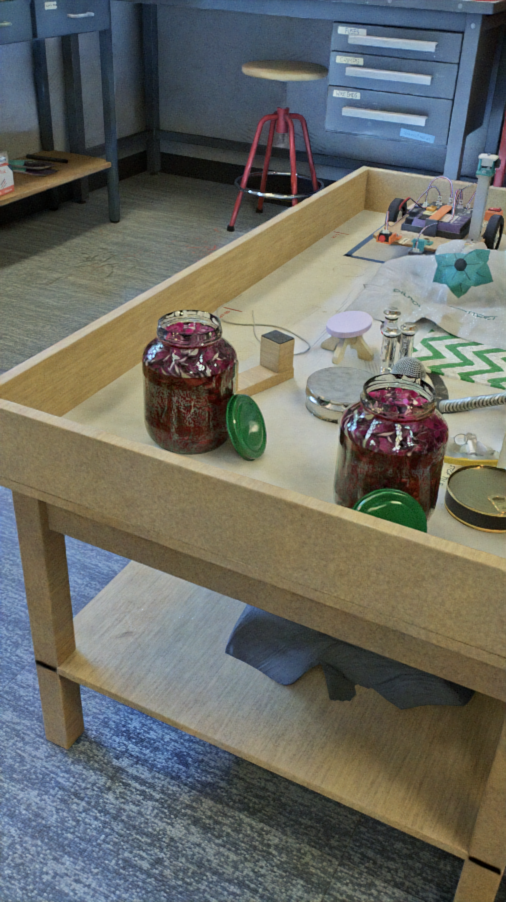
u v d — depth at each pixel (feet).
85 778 4.189
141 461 2.991
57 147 11.911
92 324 3.874
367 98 9.739
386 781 3.543
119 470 3.064
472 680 2.925
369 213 6.556
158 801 4.095
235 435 3.380
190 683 3.956
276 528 2.843
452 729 3.784
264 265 5.269
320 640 4.023
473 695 3.955
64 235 11.099
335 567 2.802
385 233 5.356
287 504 2.772
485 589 2.566
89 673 3.986
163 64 13.038
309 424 3.798
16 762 4.253
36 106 11.322
